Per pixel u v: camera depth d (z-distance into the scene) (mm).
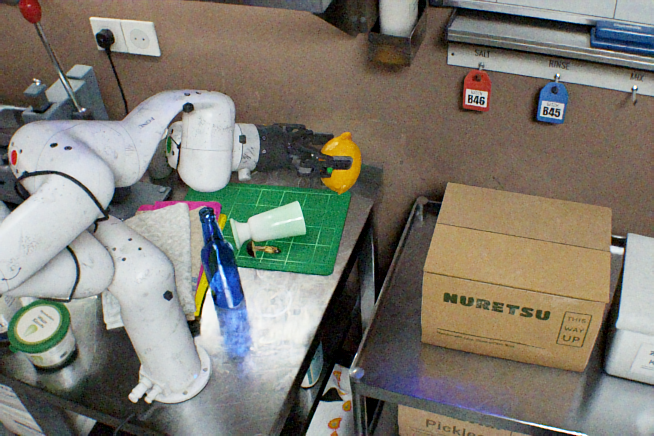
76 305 1307
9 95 1792
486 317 1138
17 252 688
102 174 737
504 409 1129
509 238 1143
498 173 1435
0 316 1192
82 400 1148
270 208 1475
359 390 1177
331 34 1341
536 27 1153
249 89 1505
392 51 1179
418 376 1189
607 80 1198
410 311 1295
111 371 1191
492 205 1204
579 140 1314
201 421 1111
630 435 1072
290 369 1179
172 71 1542
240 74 1484
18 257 691
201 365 1181
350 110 1453
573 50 1089
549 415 1113
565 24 1157
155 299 982
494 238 1145
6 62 1707
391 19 1151
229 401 1137
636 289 1082
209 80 1525
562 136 1321
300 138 1153
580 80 1217
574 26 1151
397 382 1182
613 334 1105
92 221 755
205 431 1097
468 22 1174
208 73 1512
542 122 1316
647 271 1110
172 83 1567
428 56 1303
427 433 1426
